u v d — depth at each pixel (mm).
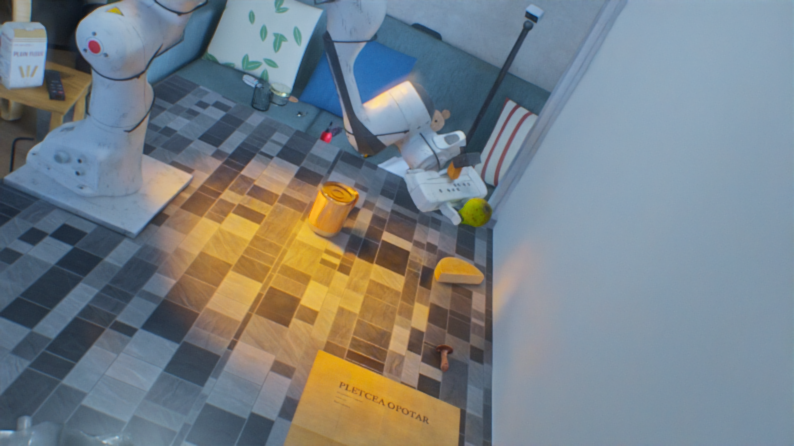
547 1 2837
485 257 1711
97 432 867
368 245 1523
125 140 1208
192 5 1081
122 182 1257
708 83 943
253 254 1317
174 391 971
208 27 2713
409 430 1097
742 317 649
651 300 836
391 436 1069
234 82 2597
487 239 1800
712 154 845
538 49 2948
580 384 927
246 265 1279
